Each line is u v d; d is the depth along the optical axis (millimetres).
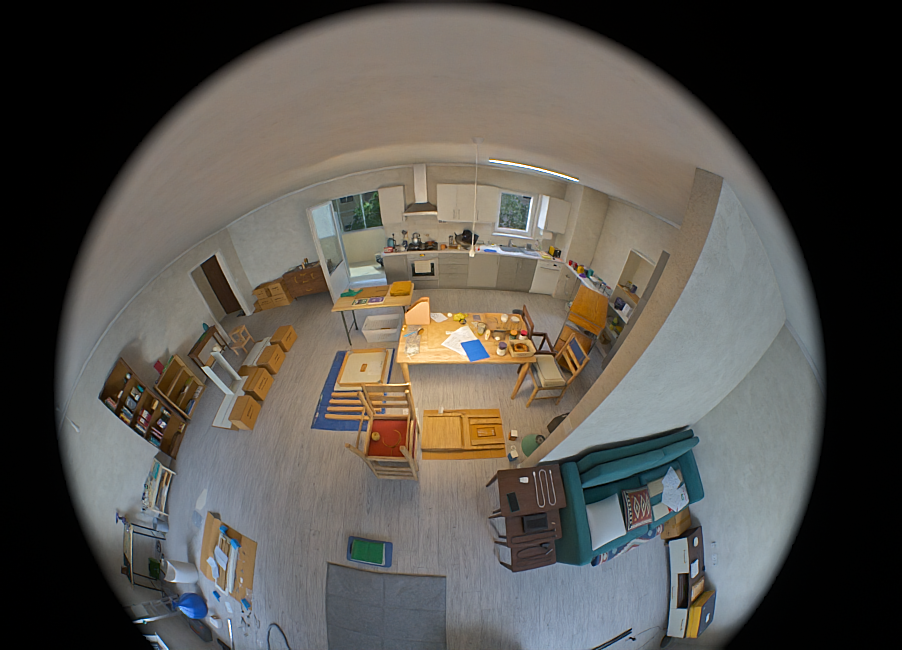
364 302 2701
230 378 2988
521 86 156
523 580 1434
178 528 1178
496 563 1570
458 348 2153
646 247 1894
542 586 1365
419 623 1201
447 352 2126
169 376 1972
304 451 2249
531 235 3774
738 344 448
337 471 2130
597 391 949
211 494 1703
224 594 902
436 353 2120
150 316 1333
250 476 1975
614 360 809
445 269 3905
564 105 188
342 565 1522
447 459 2232
